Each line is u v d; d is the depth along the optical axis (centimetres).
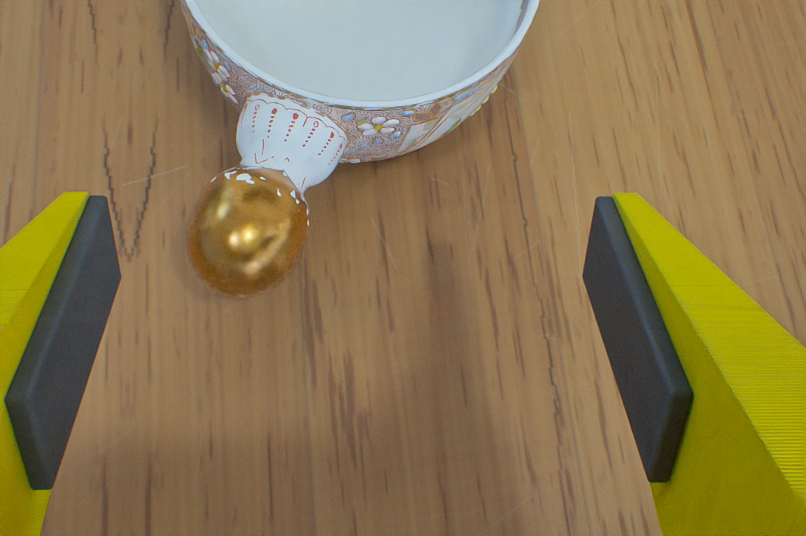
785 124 19.3
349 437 15.7
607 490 15.9
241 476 15.2
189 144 17.4
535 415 16.2
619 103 19.0
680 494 8.5
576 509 15.7
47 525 14.5
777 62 19.9
